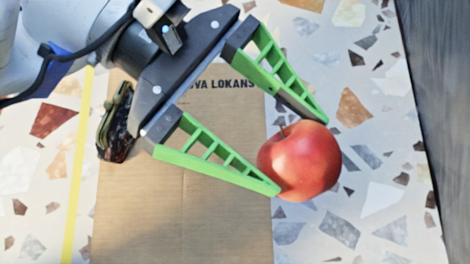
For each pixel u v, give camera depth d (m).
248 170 0.442
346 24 0.834
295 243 0.673
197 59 0.453
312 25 0.834
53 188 0.713
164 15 0.422
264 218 0.684
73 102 0.775
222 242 0.671
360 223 0.684
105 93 0.782
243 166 0.448
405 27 0.819
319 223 0.685
